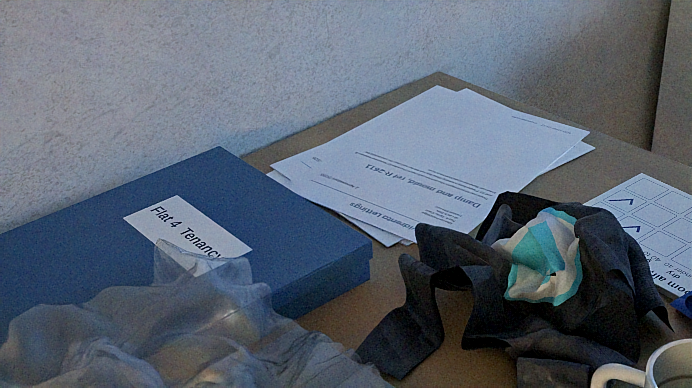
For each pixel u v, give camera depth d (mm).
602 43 1549
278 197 937
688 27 1587
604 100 1618
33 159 940
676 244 905
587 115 1600
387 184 1028
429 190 1013
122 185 971
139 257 861
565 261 797
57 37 910
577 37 1495
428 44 1267
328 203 1001
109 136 989
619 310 762
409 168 1054
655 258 888
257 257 852
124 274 840
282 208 919
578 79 1541
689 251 894
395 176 1041
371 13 1176
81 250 875
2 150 914
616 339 779
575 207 826
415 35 1244
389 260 917
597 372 664
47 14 894
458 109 1170
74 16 913
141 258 859
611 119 1657
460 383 769
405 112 1170
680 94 1647
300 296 840
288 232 884
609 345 781
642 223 937
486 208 978
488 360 791
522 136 1104
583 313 778
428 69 1286
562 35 1466
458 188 1014
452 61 1313
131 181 977
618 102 1652
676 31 1607
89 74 947
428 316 815
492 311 787
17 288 830
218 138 1087
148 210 927
